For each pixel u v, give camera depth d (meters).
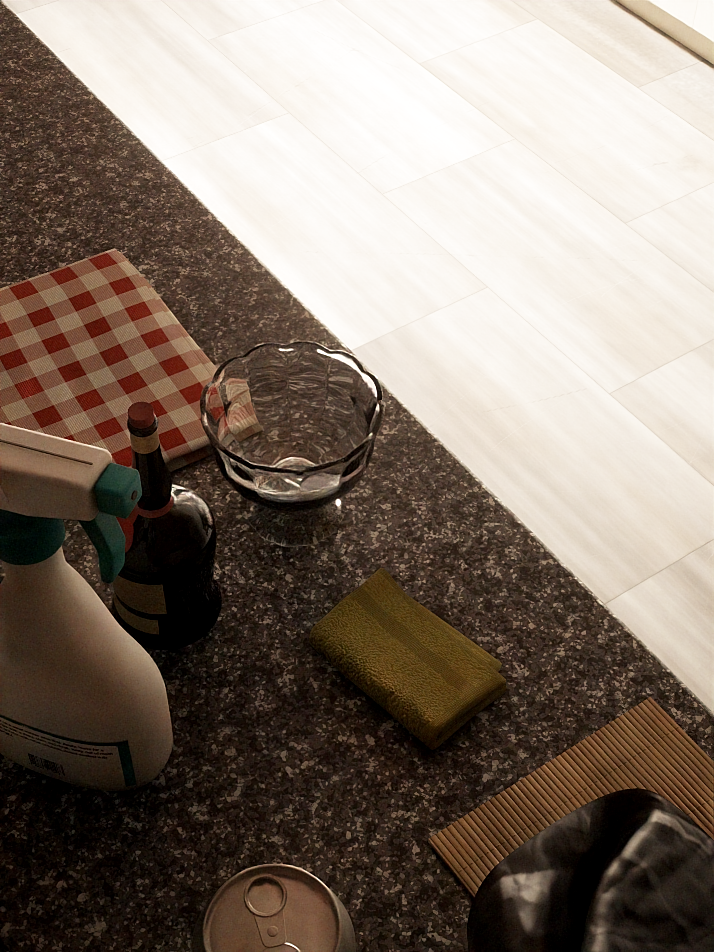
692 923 0.673
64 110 1.148
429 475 0.889
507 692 0.783
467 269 2.433
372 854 0.718
